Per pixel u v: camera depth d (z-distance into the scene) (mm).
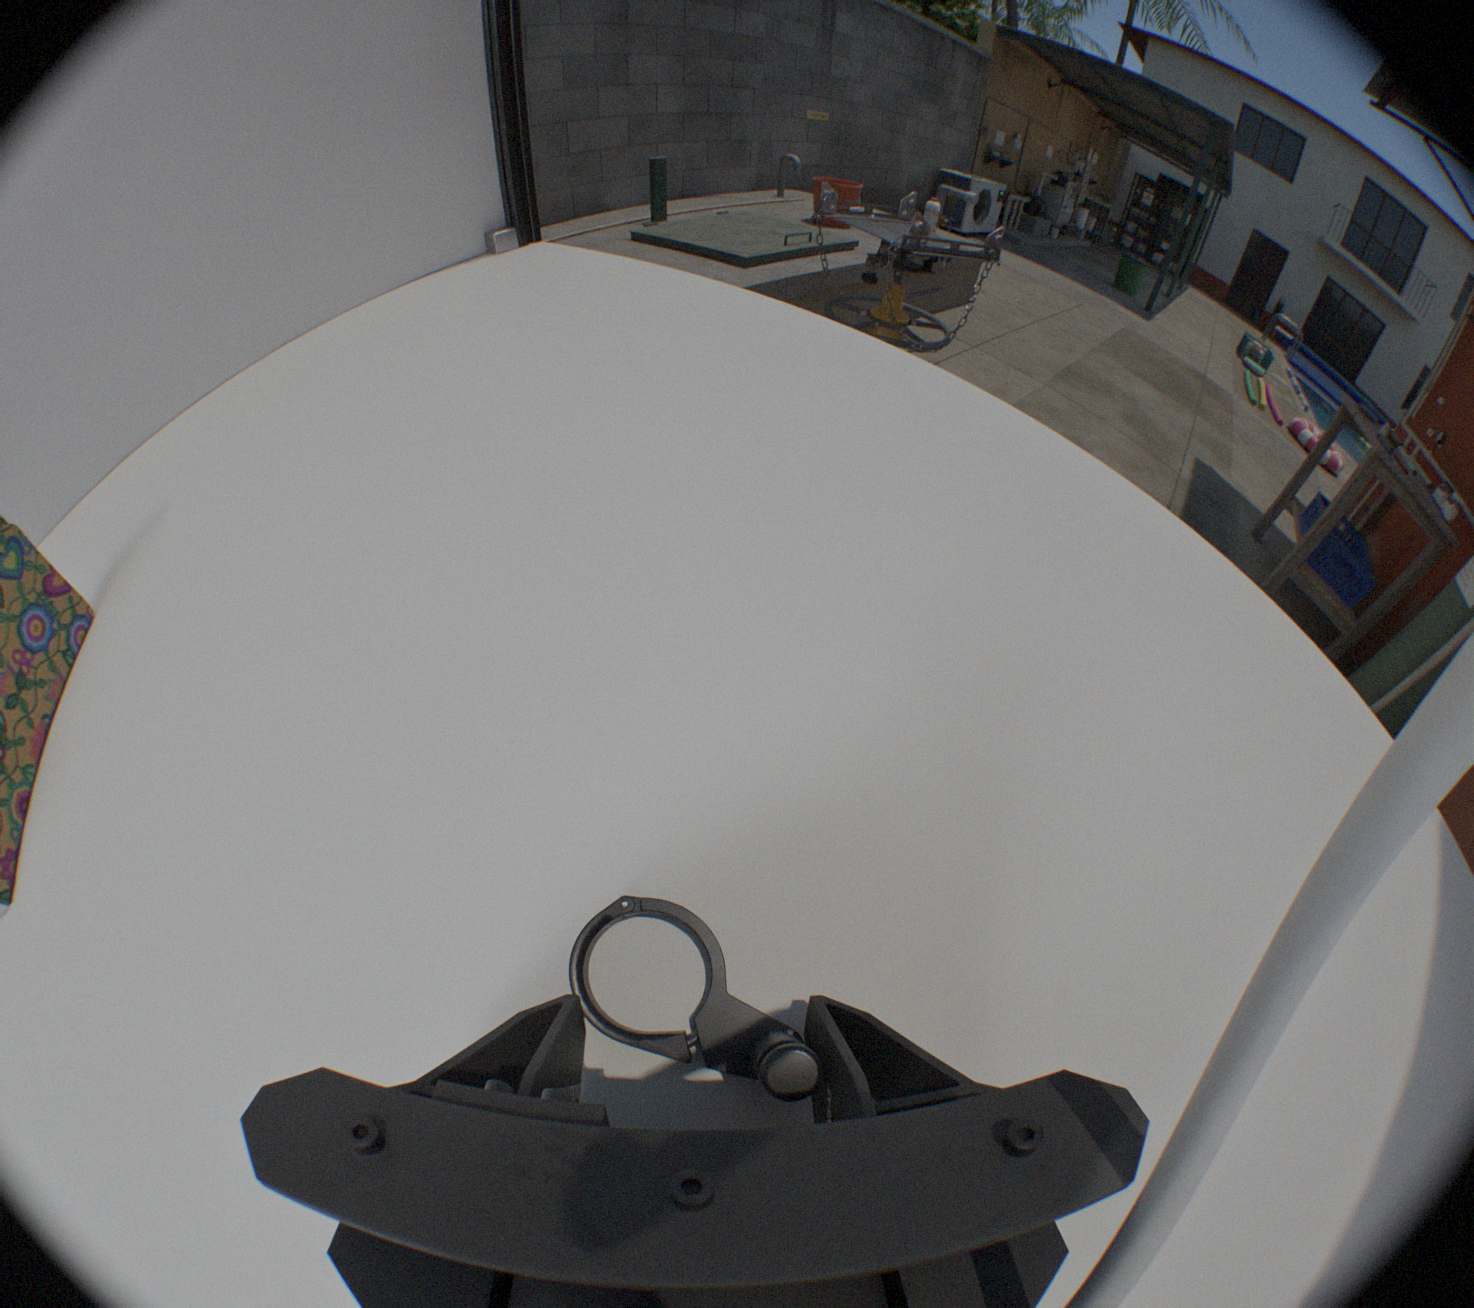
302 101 194
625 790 152
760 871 141
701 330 316
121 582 196
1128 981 117
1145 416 2112
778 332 318
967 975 124
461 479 227
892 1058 91
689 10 1473
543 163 1890
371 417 265
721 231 1851
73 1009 74
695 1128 102
